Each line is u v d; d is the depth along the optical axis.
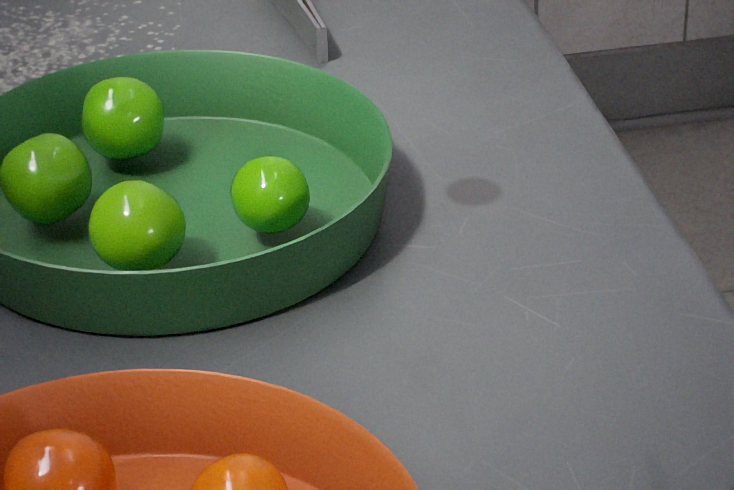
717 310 0.352
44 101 0.412
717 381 0.332
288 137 0.418
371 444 0.291
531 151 0.410
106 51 0.463
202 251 0.375
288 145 0.414
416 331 0.349
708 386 0.330
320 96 0.411
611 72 2.246
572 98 0.432
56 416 0.310
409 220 0.385
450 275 0.366
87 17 0.482
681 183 2.166
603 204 0.389
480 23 0.471
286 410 0.304
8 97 0.405
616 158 0.406
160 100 0.398
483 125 0.422
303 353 0.344
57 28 0.477
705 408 0.325
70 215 0.390
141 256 0.352
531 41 0.461
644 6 2.204
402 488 0.284
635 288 0.360
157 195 0.354
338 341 0.347
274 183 0.364
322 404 0.299
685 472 0.309
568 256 0.371
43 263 0.341
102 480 0.284
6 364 0.343
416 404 0.328
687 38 2.240
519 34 0.465
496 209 0.388
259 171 0.366
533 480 0.309
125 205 0.351
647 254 0.370
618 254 0.371
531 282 0.363
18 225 0.387
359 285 0.364
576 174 0.400
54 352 0.346
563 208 0.388
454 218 0.385
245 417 0.309
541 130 0.419
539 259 0.370
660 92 2.276
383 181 0.368
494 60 0.452
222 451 0.314
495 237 0.378
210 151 0.413
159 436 0.314
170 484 0.309
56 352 0.346
